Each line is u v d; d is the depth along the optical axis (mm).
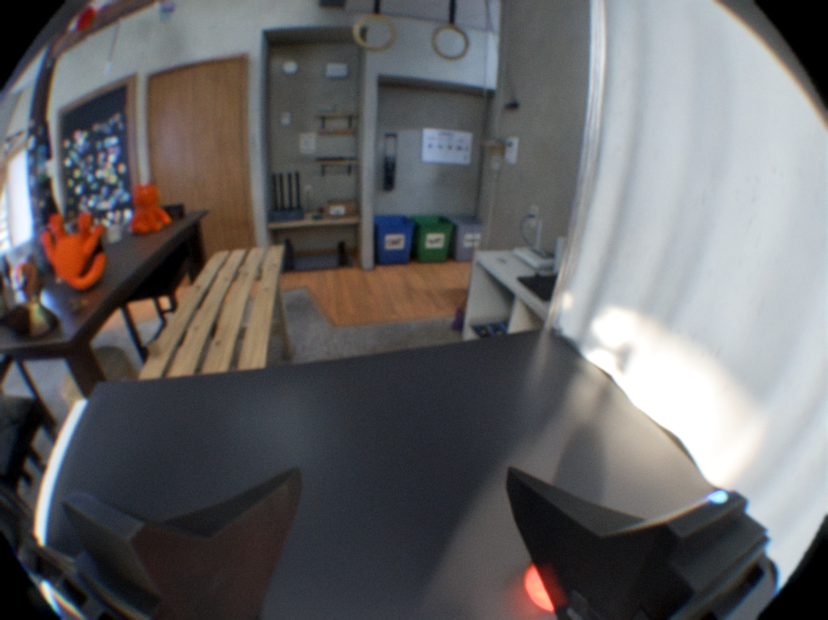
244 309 1194
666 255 381
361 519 291
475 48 2292
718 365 309
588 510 68
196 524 57
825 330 130
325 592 216
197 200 2374
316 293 2688
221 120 2108
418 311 2504
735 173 236
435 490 327
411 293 2769
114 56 1367
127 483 262
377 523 288
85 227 654
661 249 390
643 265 425
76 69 1184
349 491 320
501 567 244
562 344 593
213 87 1938
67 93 1276
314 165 2969
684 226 339
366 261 3110
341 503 305
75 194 1857
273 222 2826
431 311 2514
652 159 363
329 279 2946
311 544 259
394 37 1357
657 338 404
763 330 236
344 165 3050
